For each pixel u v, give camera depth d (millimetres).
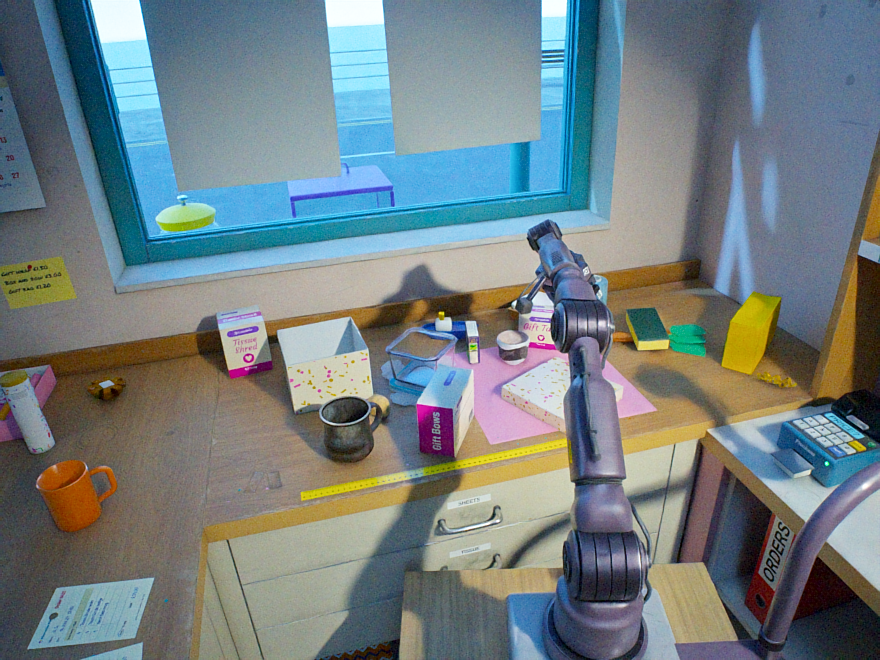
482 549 1209
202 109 1463
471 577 1067
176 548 955
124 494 1072
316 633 1198
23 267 1341
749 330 1298
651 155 1641
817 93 1304
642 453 1205
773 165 1465
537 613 796
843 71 1231
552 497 1195
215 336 1515
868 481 617
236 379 1412
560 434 1177
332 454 1110
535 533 1229
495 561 1236
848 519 969
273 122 1518
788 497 1022
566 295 829
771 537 1160
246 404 1317
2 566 928
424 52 1535
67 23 1289
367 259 1556
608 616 677
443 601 1025
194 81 1431
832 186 1308
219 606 1085
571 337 791
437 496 1116
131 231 1516
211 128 1487
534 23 1570
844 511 616
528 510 1194
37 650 795
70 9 1279
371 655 1537
